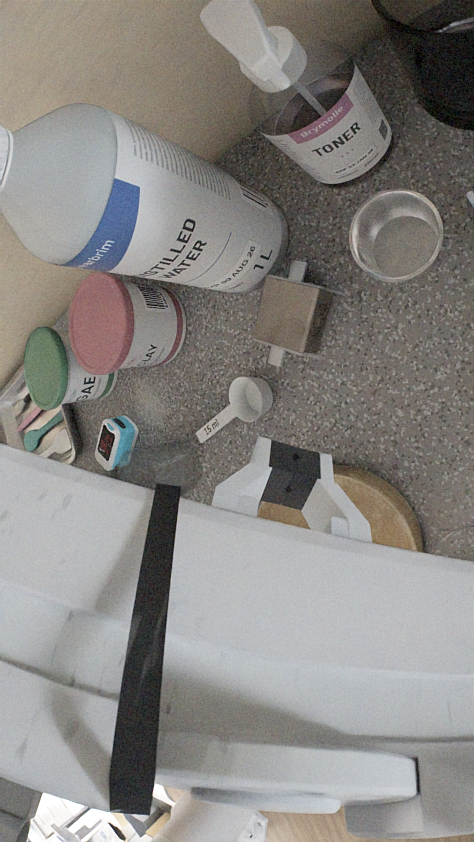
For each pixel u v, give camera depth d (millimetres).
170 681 66
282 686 70
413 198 210
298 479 135
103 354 320
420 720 67
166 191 181
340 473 273
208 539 92
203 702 64
